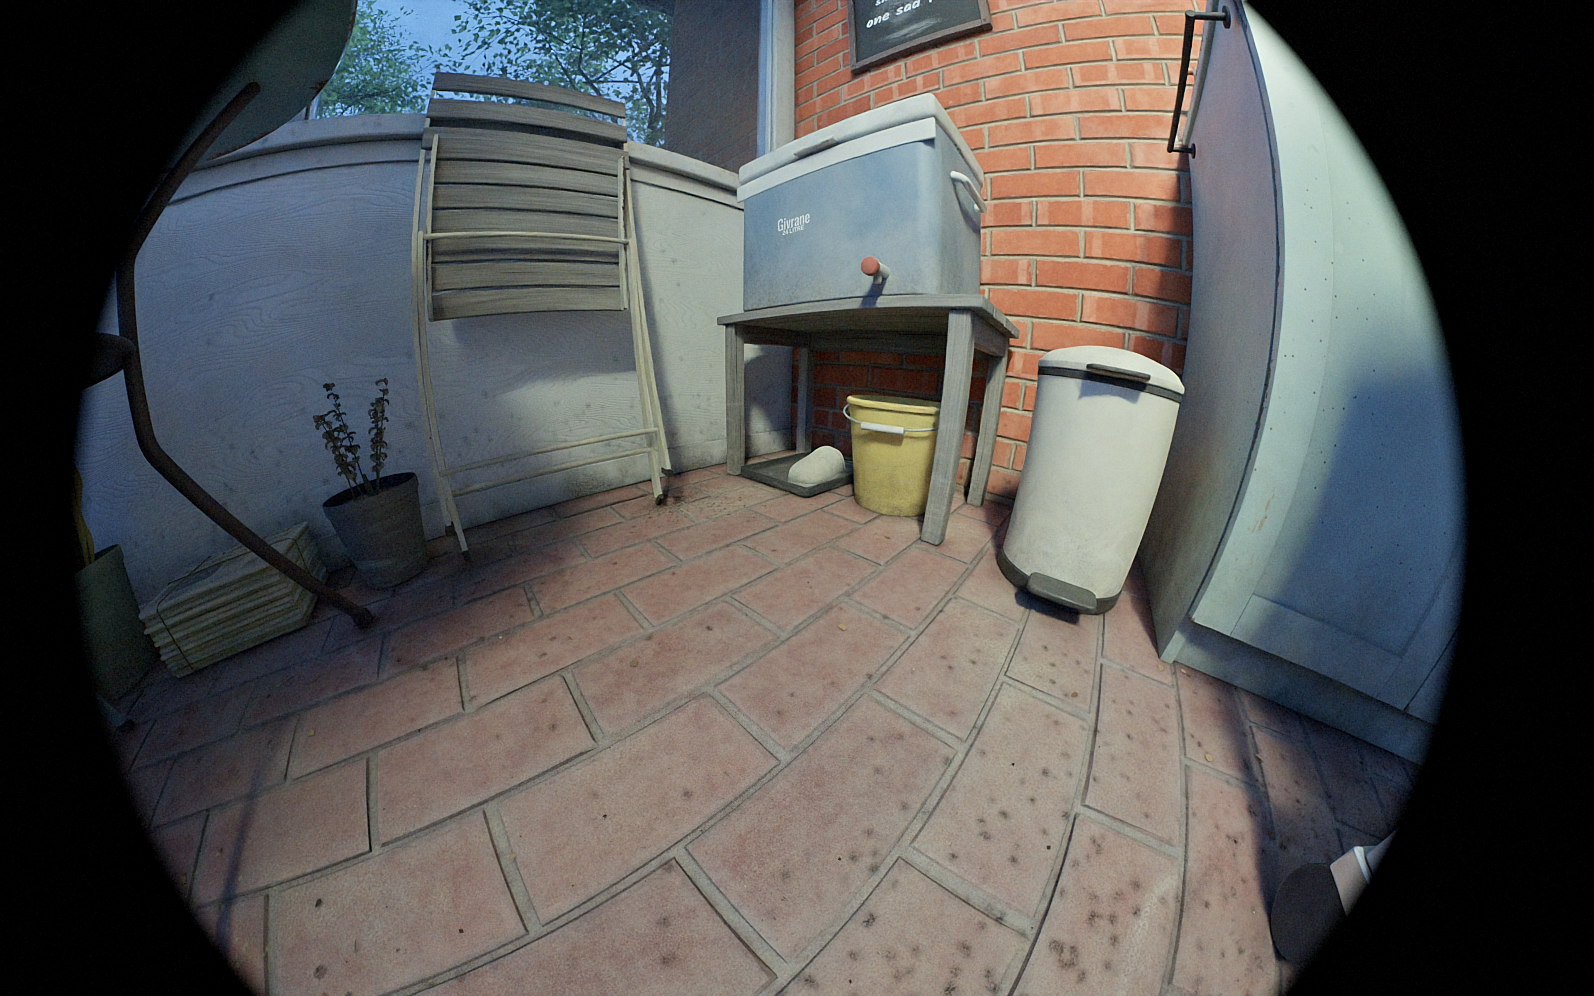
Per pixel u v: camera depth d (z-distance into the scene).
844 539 0.612
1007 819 0.186
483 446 0.611
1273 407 0.152
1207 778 0.151
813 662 0.353
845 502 0.775
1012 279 0.616
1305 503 0.141
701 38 0.540
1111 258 0.452
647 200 0.658
